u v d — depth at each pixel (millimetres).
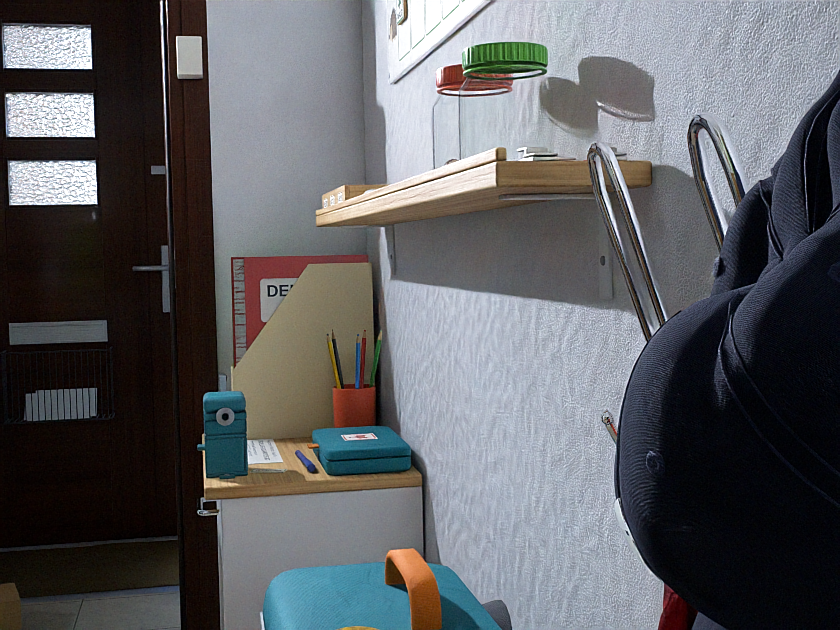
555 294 967
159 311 4103
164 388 4122
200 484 1959
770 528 329
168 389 4125
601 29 839
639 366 367
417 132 1527
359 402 1757
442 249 1398
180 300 1939
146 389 4108
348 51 1982
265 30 1950
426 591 852
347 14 1978
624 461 370
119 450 4100
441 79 981
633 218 648
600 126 848
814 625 346
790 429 317
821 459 315
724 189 652
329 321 1863
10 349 4000
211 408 1536
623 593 829
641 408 358
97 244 4043
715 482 334
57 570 3758
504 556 1156
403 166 1636
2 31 3944
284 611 912
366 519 1535
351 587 954
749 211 422
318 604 909
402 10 1529
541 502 1022
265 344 1843
